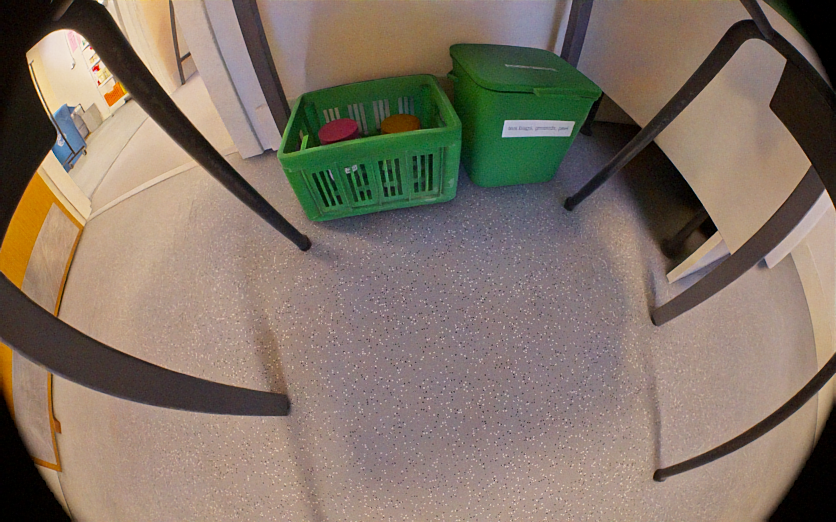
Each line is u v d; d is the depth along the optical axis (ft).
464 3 1.206
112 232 1.539
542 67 1.075
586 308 1.138
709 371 0.838
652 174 1.664
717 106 0.596
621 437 0.787
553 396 0.941
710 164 0.753
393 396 0.980
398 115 1.405
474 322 1.137
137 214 1.626
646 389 0.884
